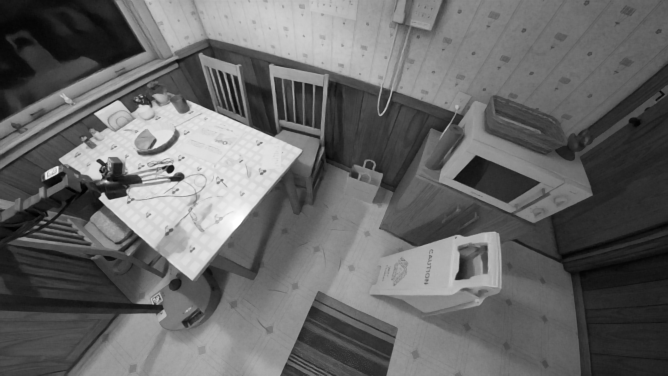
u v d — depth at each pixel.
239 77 1.210
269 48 1.272
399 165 1.537
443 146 0.828
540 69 0.715
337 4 0.897
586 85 0.669
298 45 1.162
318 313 1.230
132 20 1.041
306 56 1.196
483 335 1.193
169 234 0.742
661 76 0.519
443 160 0.980
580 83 0.675
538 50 0.677
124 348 1.022
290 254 1.441
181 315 1.038
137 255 1.340
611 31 0.532
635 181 1.141
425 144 1.078
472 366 1.094
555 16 0.585
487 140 0.698
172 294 1.094
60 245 0.689
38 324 0.696
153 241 0.720
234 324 1.162
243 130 1.111
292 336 1.151
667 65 0.495
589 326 1.151
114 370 0.955
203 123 1.128
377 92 1.151
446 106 1.028
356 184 1.571
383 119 1.289
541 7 0.588
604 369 0.953
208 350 1.071
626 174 1.215
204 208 0.819
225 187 0.886
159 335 1.084
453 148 0.889
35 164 0.874
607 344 1.004
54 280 0.842
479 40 0.752
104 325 0.994
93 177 0.849
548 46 0.653
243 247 1.445
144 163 0.934
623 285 1.068
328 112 1.472
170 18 1.169
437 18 0.766
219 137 1.065
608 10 0.503
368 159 1.658
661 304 0.840
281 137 1.513
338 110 1.412
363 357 1.105
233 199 0.854
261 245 1.464
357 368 1.072
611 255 1.162
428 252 0.896
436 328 1.214
